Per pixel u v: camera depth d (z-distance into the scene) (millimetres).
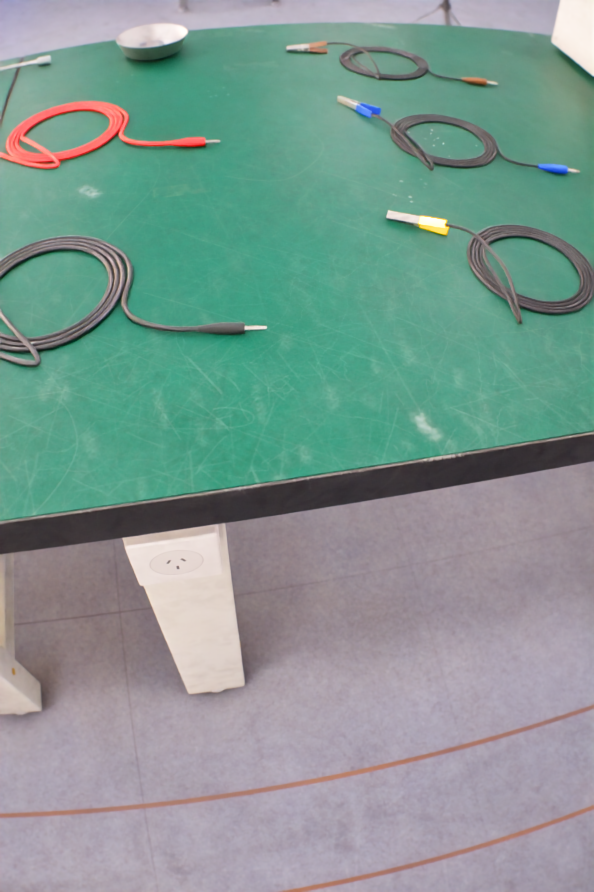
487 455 510
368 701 1170
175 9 3130
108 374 540
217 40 956
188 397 527
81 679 1176
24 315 579
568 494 1427
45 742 1102
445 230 653
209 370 543
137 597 1276
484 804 1056
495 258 602
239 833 1028
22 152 743
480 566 1328
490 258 637
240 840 1021
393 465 496
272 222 658
